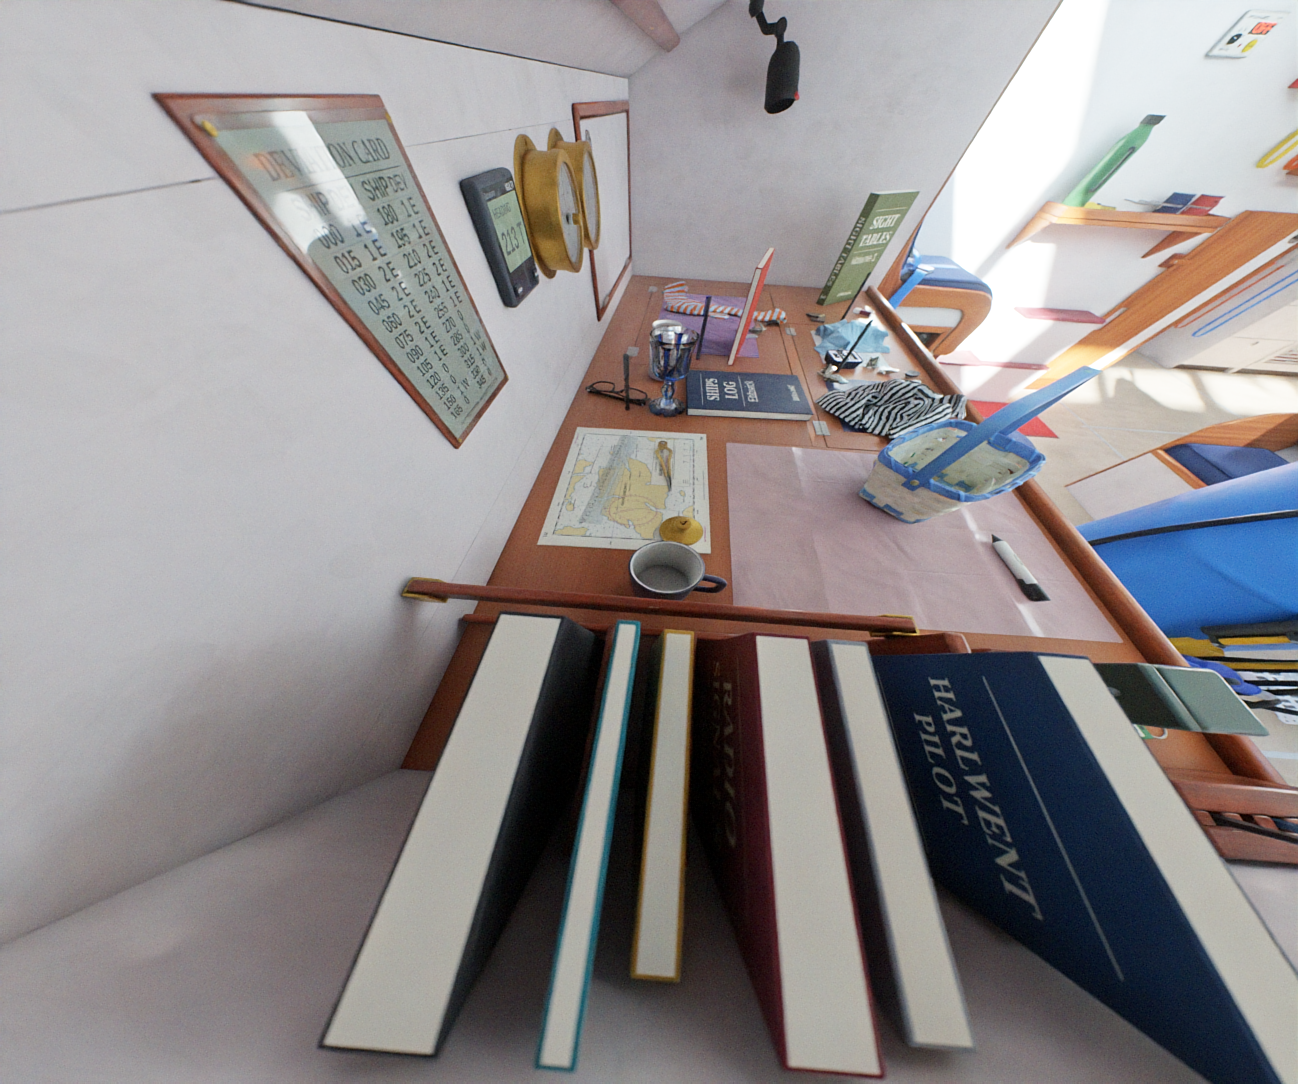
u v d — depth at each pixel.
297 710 0.198
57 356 0.107
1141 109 1.181
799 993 0.095
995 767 0.157
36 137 0.099
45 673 0.112
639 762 0.262
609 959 0.124
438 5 0.206
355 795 0.238
